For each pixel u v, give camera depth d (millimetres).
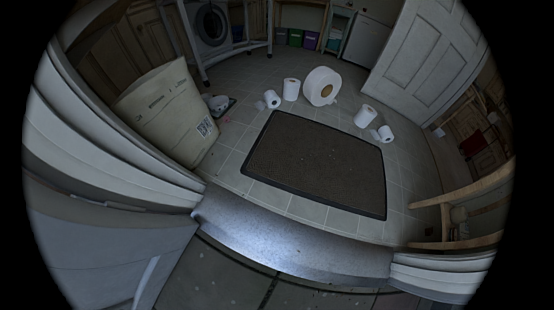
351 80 928
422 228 254
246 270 263
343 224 327
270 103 575
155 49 441
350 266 244
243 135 514
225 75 873
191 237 288
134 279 95
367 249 265
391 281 166
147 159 157
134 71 396
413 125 646
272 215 349
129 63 336
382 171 417
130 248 95
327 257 270
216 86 767
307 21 1318
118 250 71
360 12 638
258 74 858
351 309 160
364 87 740
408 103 581
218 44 873
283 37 1514
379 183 389
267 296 221
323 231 320
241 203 365
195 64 594
